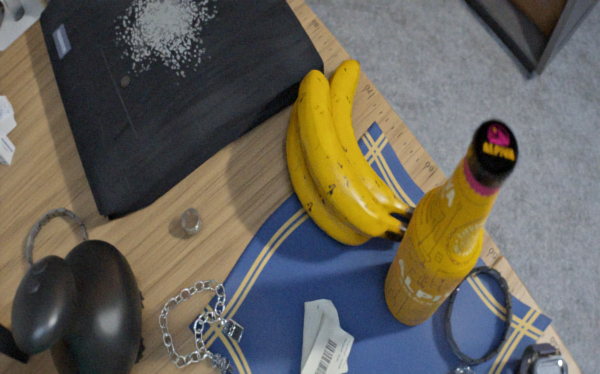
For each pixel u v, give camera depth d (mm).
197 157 467
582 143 1490
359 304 422
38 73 541
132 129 461
